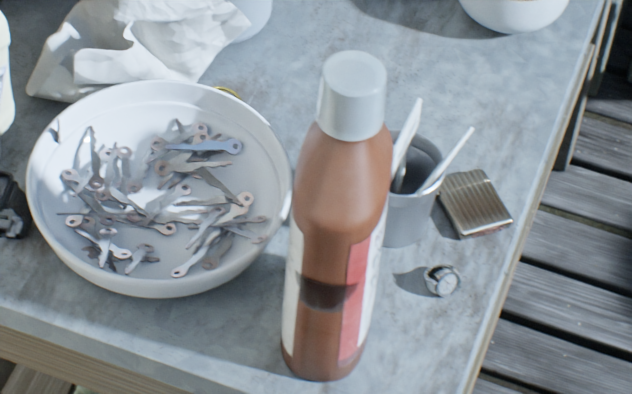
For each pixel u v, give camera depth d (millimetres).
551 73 1465
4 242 1332
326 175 1122
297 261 1168
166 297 1275
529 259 2421
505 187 1379
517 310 2355
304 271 1169
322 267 1159
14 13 1501
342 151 1119
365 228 1129
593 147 2557
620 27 2745
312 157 1132
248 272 1318
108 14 1425
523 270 2401
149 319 1287
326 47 1480
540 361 2300
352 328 1207
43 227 1284
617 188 2505
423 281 1315
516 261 2082
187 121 1396
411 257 1330
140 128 1395
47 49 1427
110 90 1379
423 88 1451
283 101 1437
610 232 2456
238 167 1372
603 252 2425
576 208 2478
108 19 1425
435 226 1351
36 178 1331
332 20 1503
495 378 2293
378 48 1481
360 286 1177
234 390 1250
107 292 1303
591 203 2485
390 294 1306
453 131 1419
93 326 1282
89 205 1336
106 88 1380
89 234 1317
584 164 2545
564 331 2338
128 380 1368
